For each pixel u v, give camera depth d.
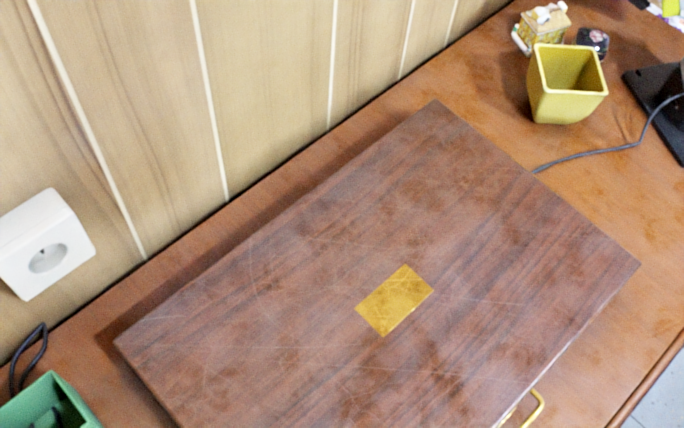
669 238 0.843
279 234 0.735
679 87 0.904
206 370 0.651
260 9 0.642
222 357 0.658
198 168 0.753
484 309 0.703
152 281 0.769
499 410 0.647
